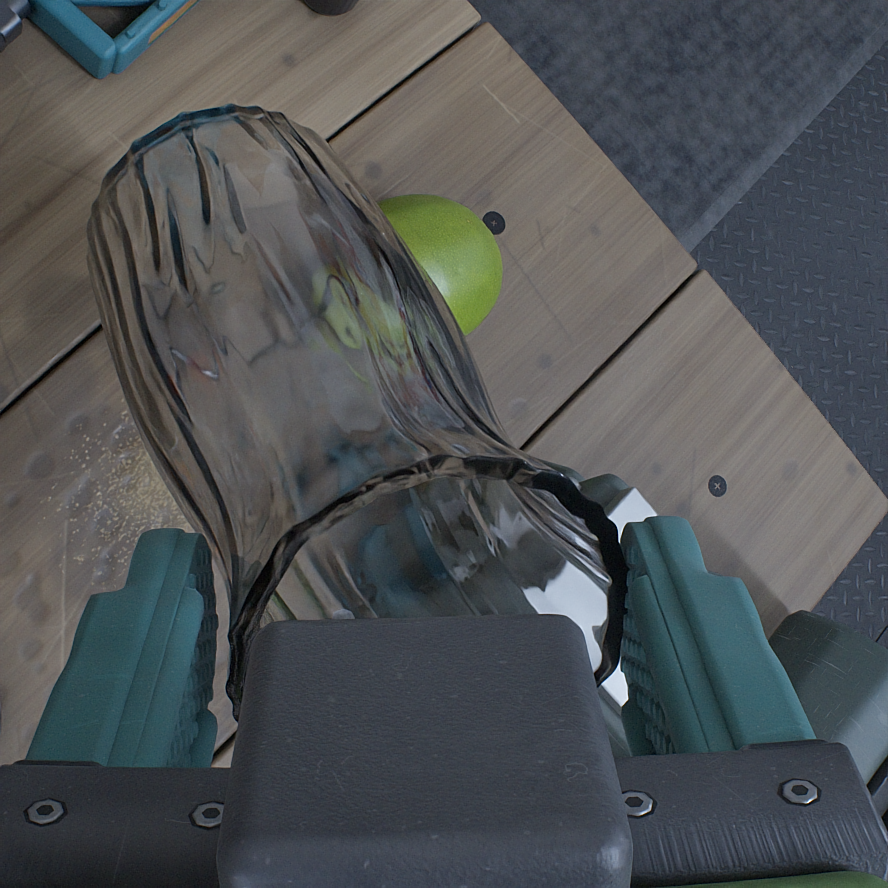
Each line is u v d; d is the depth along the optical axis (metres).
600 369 0.525
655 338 0.531
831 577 0.543
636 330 0.538
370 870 0.093
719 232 1.632
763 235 1.656
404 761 0.103
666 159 1.615
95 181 0.463
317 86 0.499
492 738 0.105
